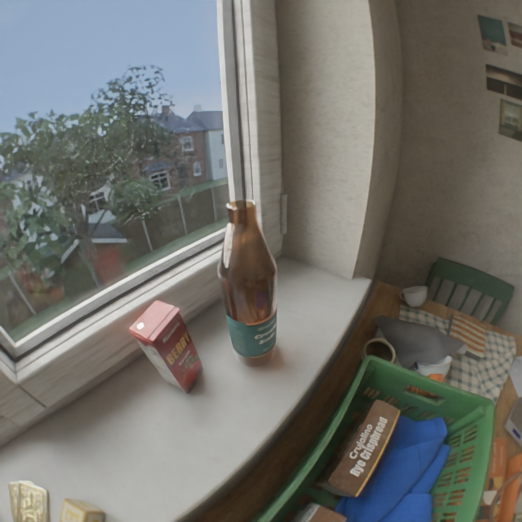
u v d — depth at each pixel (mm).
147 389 228
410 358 435
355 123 275
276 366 262
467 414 206
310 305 357
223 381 245
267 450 516
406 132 581
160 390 228
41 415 144
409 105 523
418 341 425
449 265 596
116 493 102
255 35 210
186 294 284
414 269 774
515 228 402
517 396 216
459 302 659
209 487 129
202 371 257
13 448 86
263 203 353
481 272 515
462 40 251
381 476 205
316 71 266
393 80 342
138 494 109
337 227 382
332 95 274
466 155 462
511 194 380
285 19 235
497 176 402
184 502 111
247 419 200
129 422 183
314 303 360
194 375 235
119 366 244
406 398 296
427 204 641
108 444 152
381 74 246
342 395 385
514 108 247
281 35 259
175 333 194
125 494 104
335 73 250
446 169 537
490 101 306
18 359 134
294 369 256
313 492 224
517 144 297
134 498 103
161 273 283
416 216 690
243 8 186
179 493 119
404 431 270
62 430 146
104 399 204
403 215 727
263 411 208
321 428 348
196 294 299
